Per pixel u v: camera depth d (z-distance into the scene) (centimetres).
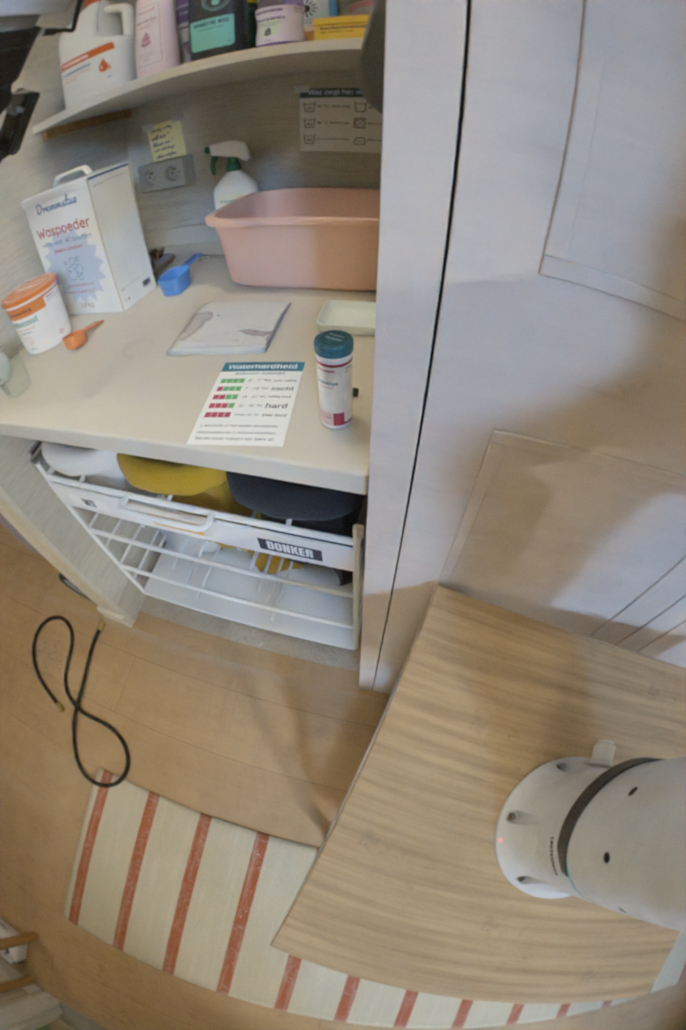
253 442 41.2
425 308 22.5
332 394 38.6
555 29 7.5
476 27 8.6
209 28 27.8
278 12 25.7
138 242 57.8
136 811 83.6
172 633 116.9
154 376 48.8
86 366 51.5
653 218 13.9
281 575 118.7
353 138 59.8
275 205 68.5
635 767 22.2
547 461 29.7
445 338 23.7
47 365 52.9
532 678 40.3
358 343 52.3
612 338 20.4
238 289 63.7
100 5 18.9
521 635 43.3
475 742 36.6
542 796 29.4
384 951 23.4
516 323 21.6
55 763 88.1
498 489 33.5
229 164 60.5
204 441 41.3
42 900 58.4
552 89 10.4
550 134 12.4
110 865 72.1
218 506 74.4
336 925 25.3
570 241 16.7
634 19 5.1
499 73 10.5
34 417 45.1
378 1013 49.7
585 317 20.0
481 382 25.7
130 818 82.1
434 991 19.9
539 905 25.4
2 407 47.2
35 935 47.7
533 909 25.2
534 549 39.2
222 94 52.3
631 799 17.8
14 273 50.8
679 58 5.9
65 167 49.3
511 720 37.7
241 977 55.8
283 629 109.2
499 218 16.9
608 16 5.6
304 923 25.3
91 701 101.6
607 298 18.6
